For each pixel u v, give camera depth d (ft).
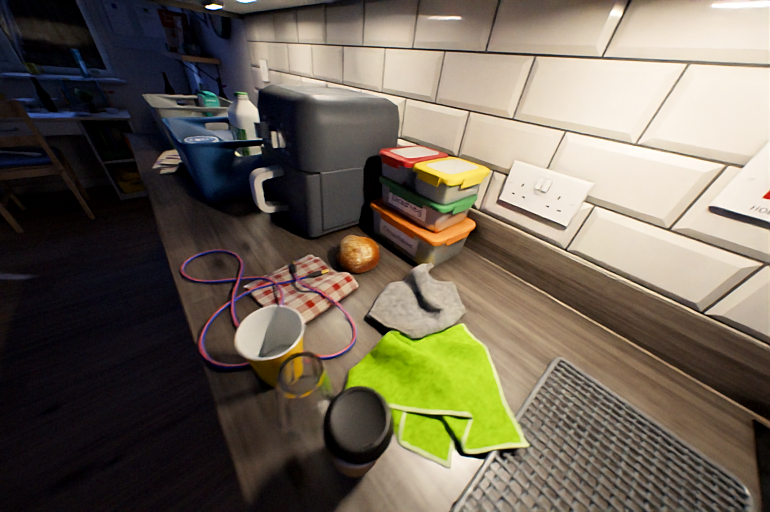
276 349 1.247
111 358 4.079
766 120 0.993
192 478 3.044
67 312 4.664
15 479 2.888
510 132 1.689
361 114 1.778
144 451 3.199
